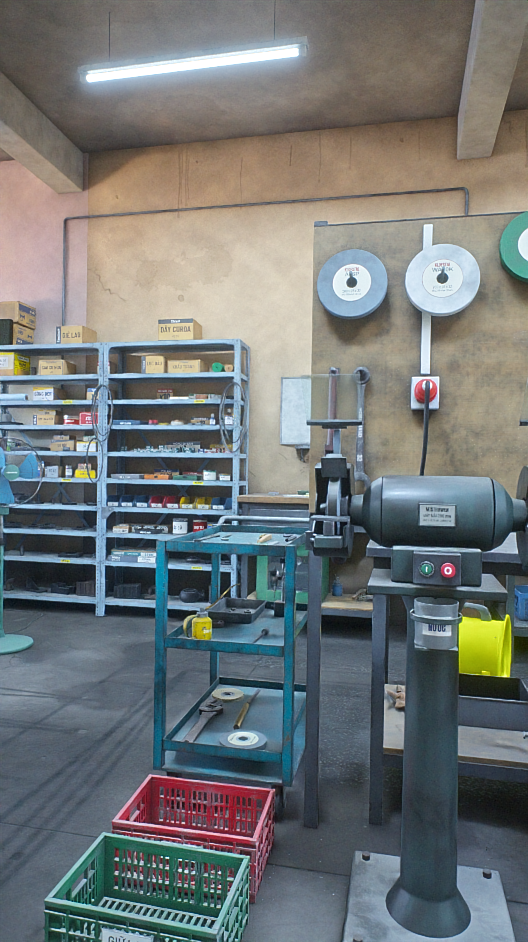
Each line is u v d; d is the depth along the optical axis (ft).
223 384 15.118
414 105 13.553
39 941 4.638
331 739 8.199
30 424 16.227
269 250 14.860
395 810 6.510
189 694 9.739
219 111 13.905
